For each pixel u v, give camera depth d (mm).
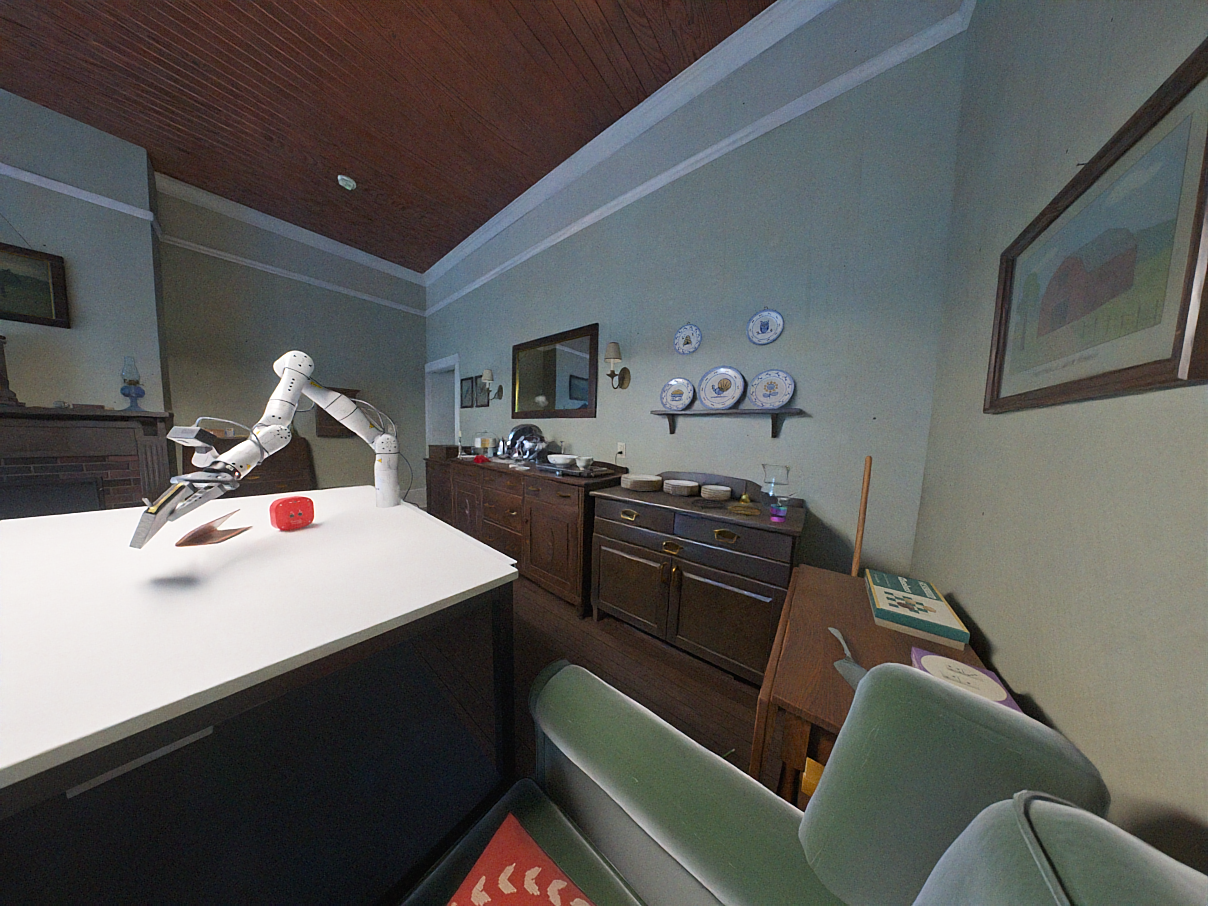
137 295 2215
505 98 1860
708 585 1389
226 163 2318
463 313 3605
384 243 3422
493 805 599
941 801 305
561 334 2509
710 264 1740
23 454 1898
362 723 926
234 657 428
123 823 644
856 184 1301
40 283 1900
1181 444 331
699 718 1226
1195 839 278
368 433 1278
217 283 2757
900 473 1271
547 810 582
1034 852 207
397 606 582
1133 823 332
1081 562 447
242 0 1388
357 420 1209
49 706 333
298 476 3019
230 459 788
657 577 1562
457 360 3705
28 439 1904
